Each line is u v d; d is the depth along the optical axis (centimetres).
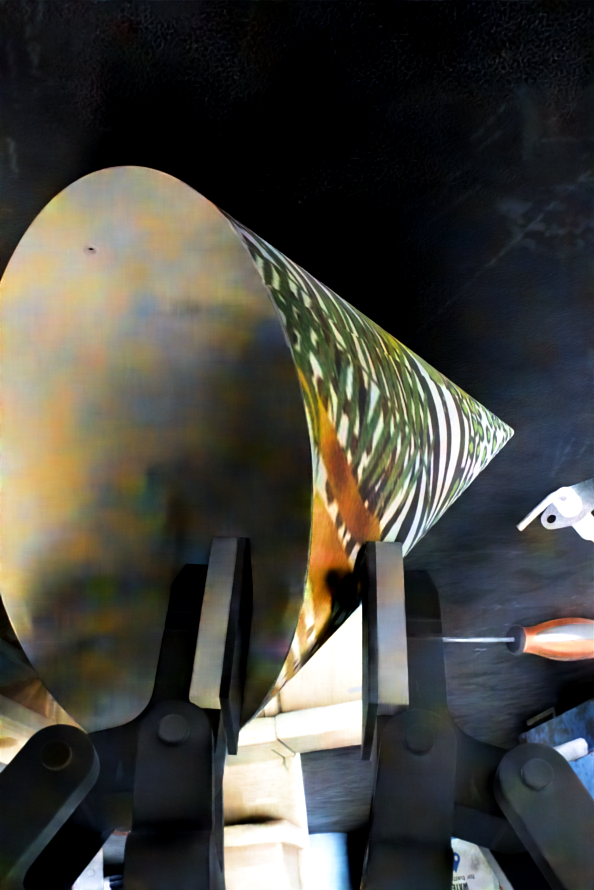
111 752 13.2
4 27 15.6
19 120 17.6
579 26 16.8
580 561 42.3
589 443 32.1
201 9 15.9
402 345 21.8
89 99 17.4
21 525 23.4
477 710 67.5
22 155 18.4
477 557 40.3
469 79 17.9
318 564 14.2
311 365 14.4
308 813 108.7
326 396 14.6
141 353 24.1
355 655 39.4
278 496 26.6
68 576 23.3
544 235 22.3
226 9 15.9
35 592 22.8
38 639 22.0
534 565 42.0
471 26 16.7
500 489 34.6
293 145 19.1
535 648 47.7
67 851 13.3
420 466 19.3
